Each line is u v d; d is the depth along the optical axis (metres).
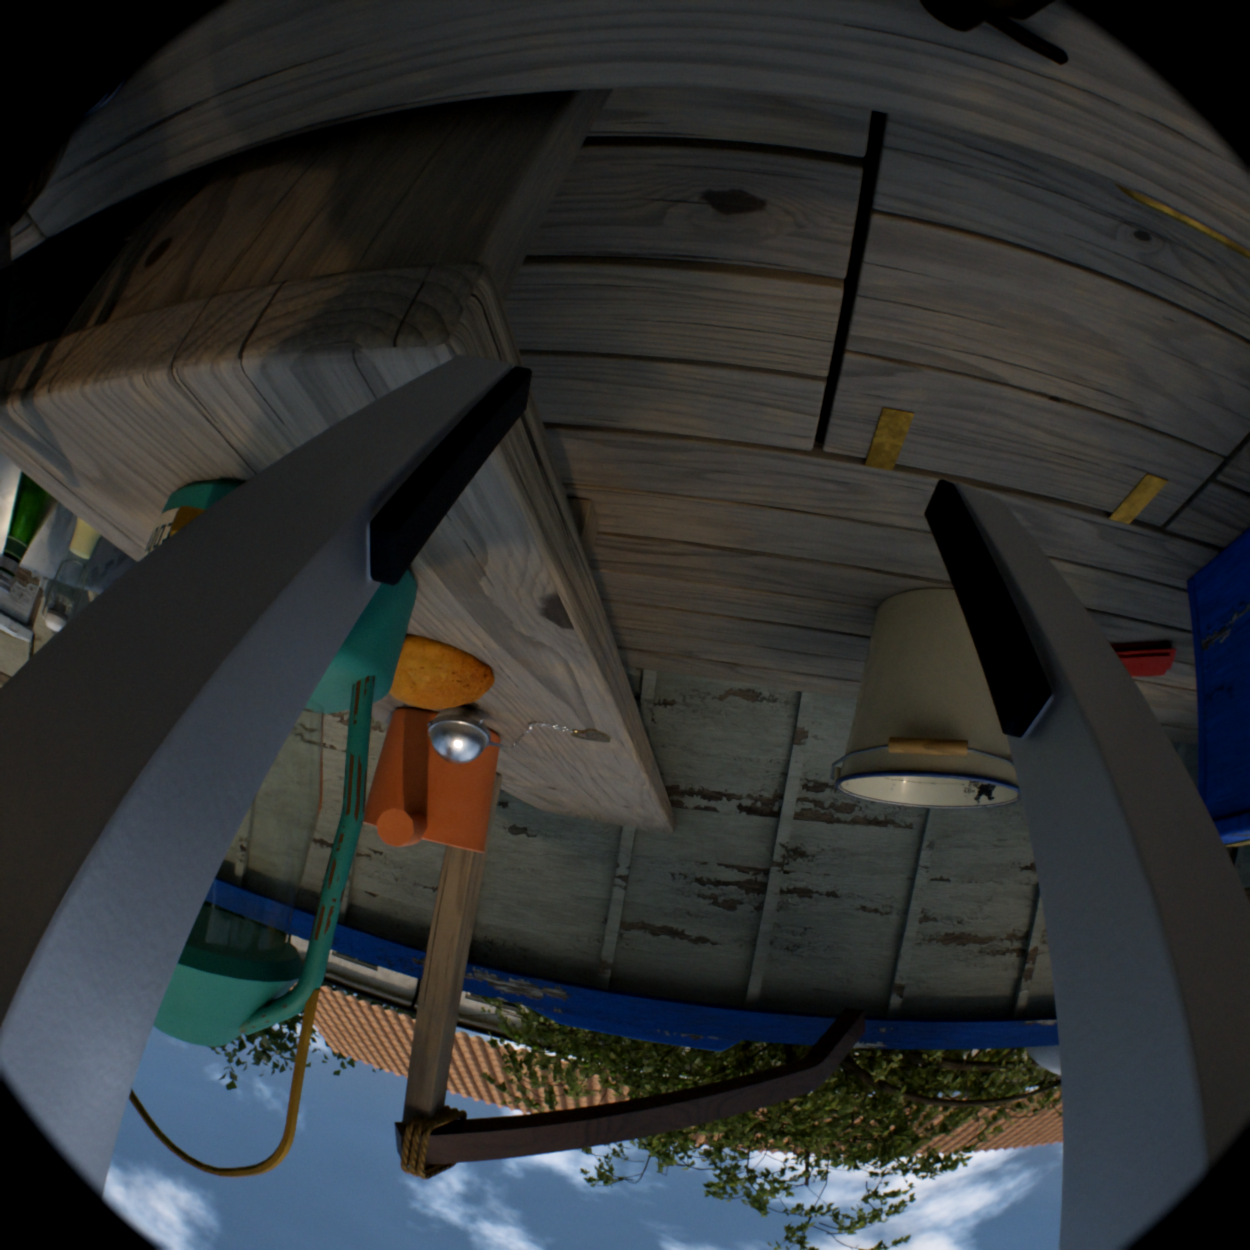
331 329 0.153
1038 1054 3.199
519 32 0.153
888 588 0.868
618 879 1.429
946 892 1.368
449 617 0.333
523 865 1.471
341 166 0.227
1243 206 0.128
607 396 0.613
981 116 0.152
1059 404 0.479
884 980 1.345
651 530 0.847
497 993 1.352
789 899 1.405
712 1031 1.297
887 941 1.365
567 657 0.361
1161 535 0.595
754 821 1.438
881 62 0.145
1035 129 0.148
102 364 0.166
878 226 0.374
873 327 0.465
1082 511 0.608
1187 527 0.566
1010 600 0.051
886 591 0.878
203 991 0.190
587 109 0.248
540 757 0.715
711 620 1.086
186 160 0.193
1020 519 0.651
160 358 0.161
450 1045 0.816
